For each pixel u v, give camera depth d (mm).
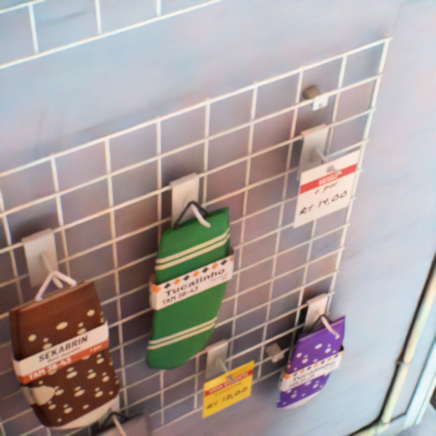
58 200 911
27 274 962
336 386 1656
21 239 924
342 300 1427
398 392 1784
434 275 1504
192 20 859
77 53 816
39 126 853
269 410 1578
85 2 782
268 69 962
